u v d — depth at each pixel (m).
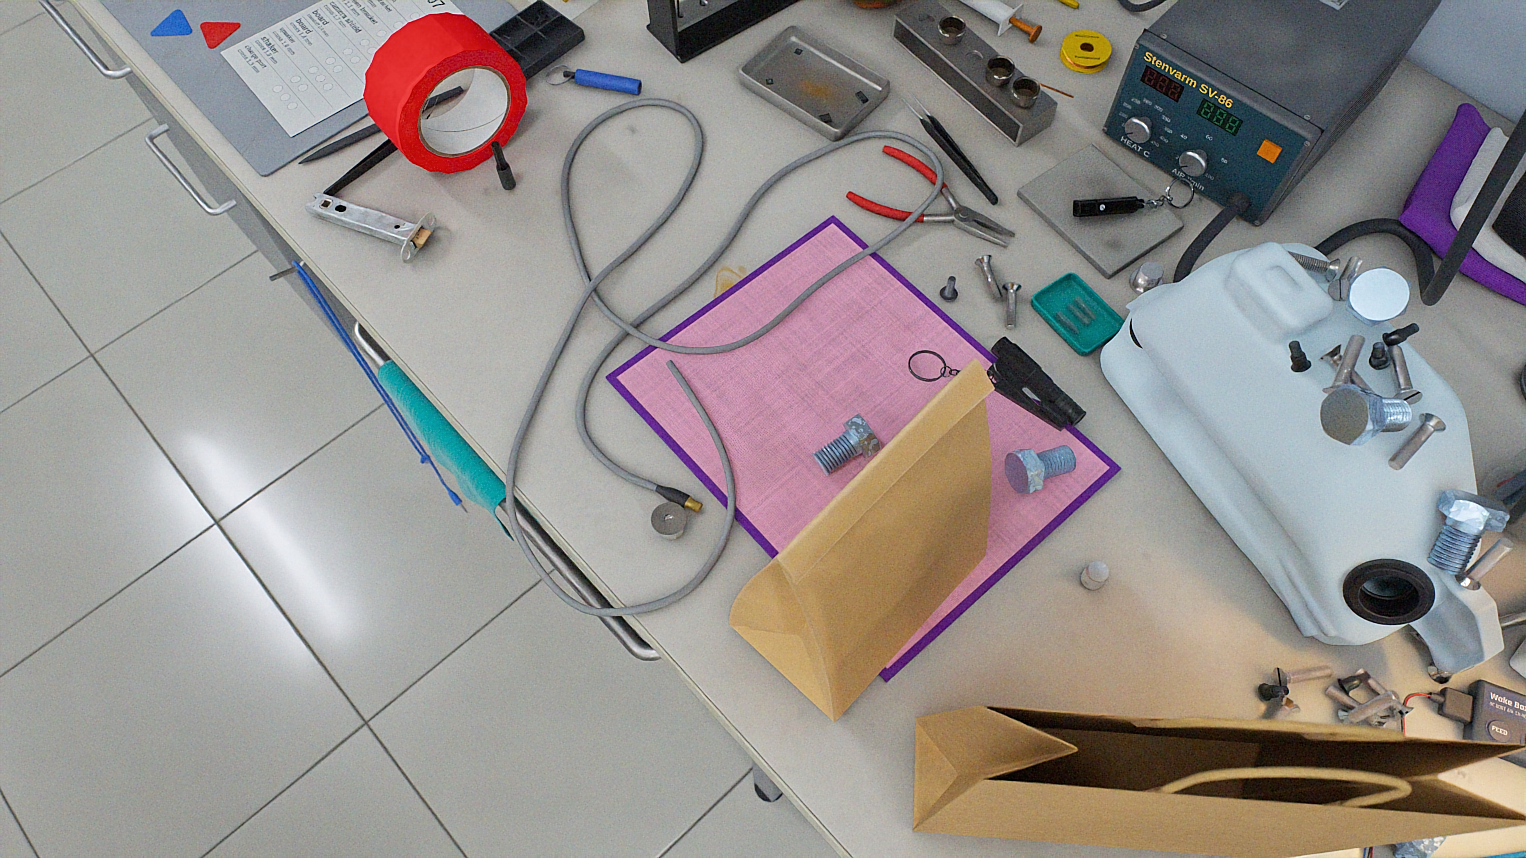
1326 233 0.835
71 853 1.359
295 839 1.365
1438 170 0.834
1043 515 0.720
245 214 1.375
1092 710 0.663
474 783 1.395
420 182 0.866
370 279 0.821
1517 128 0.594
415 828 1.370
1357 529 0.609
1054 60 0.925
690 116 0.890
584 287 0.816
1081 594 0.698
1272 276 0.602
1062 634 0.686
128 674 1.467
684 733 1.424
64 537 1.563
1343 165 0.867
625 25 0.949
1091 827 0.535
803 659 0.649
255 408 1.661
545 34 0.939
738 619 0.659
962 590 0.696
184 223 1.834
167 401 1.668
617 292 0.814
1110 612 0.692
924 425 0.528
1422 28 0.828
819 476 0.735
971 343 0.785
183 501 1.589
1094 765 0.642
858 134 0.879
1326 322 0.618
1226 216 0.812
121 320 1.741
